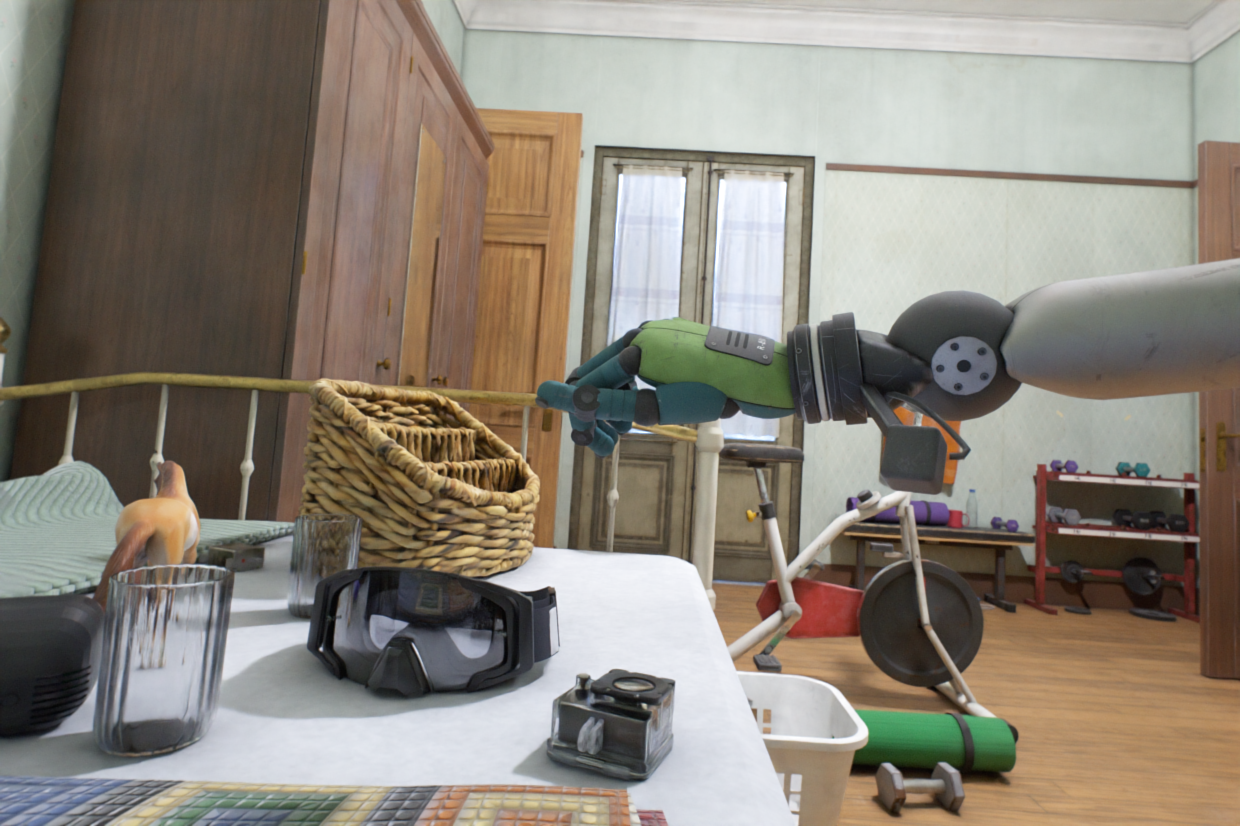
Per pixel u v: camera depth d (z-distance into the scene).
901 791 1.595
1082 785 1.801
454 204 2.508
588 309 4.363
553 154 3.079
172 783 0.343
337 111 1.585
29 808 0.306
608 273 4.383
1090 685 2.636
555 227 3.057
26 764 0.385
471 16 4.442
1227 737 2.194
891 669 2.261
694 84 4.429
